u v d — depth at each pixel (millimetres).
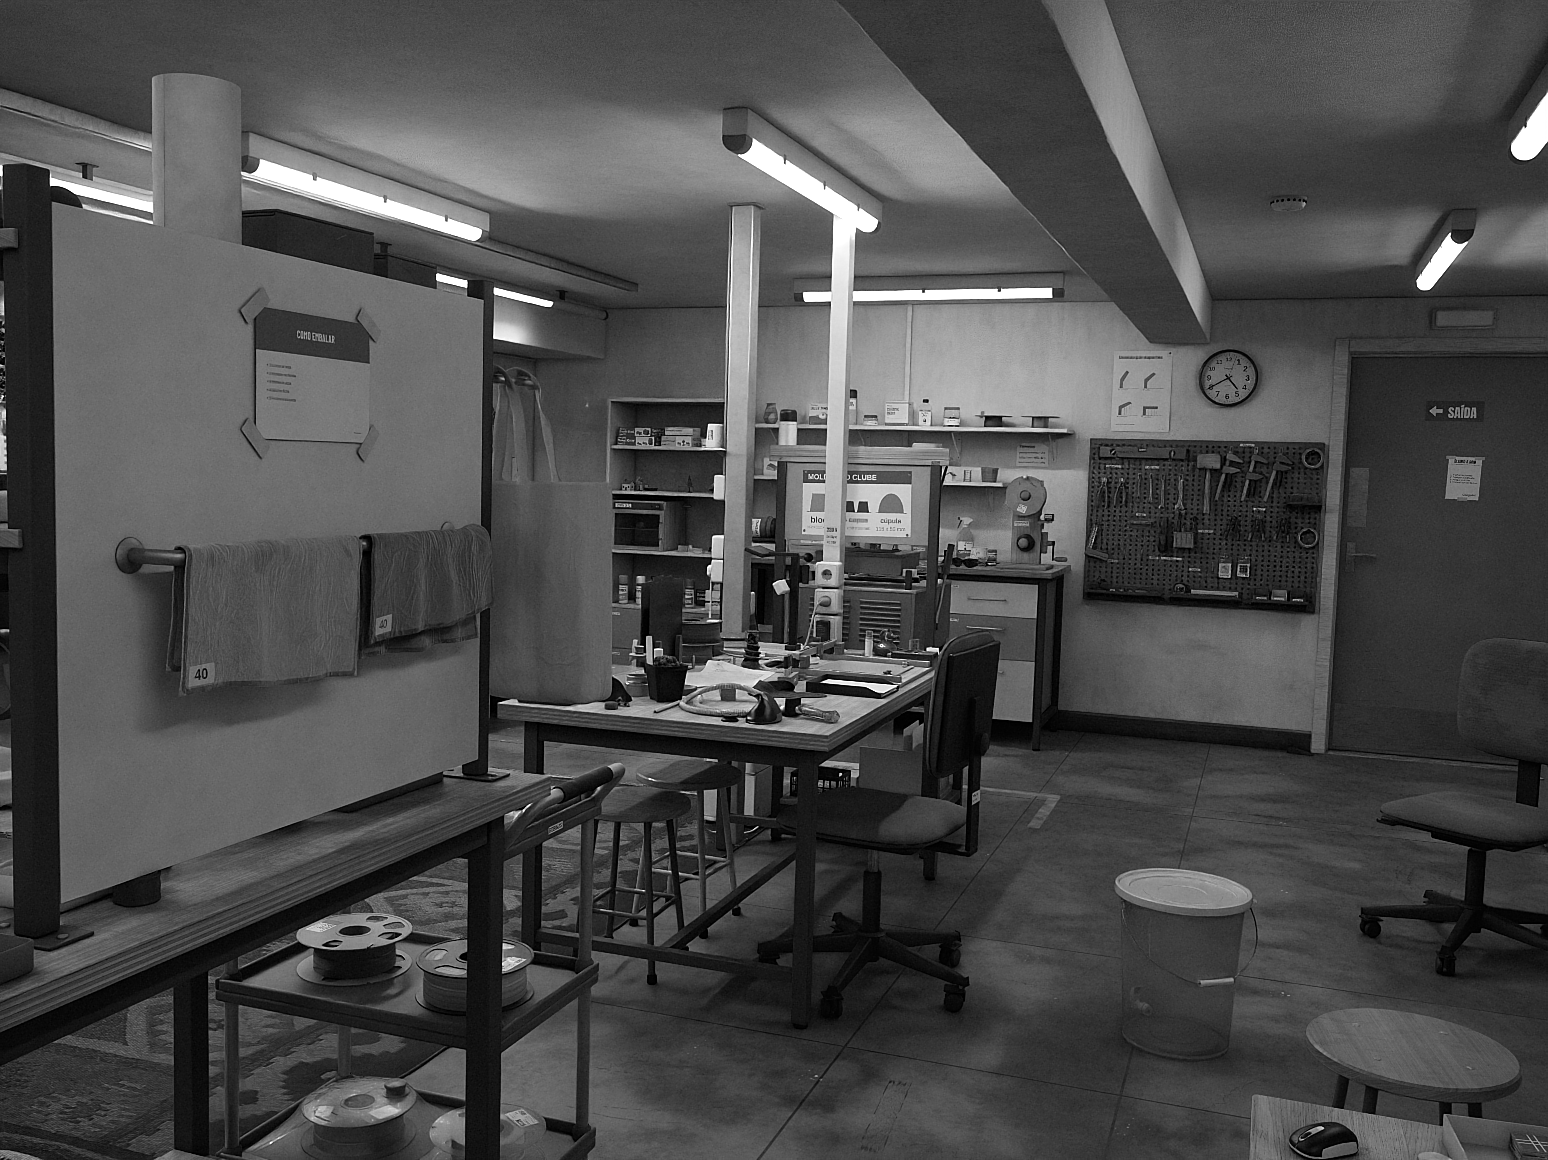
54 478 1329
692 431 7854
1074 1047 3347
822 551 5000
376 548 1690
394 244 6027
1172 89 3288
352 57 3213
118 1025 3302
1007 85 2506
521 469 2082
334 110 3713
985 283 6426
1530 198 4409
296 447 1651
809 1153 2793
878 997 3629
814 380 7879
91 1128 2799
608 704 3528
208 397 1512
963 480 7491
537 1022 2300
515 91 3470
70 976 1271
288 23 2973
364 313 1755
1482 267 5821
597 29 2955
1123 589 7290
